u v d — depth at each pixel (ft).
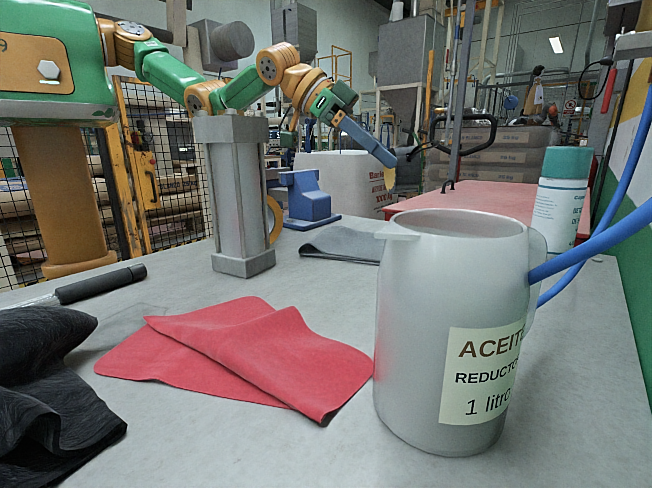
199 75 2.091
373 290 1.509
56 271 2.578
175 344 1.111
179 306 1.377
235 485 0.660
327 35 51.445
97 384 0.938
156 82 2.126
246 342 1.038
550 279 1.611
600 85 5.611
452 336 0.619
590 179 4.951
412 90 19.147
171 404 0.864
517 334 0.649
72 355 1.066
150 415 0.830
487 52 59.871
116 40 2.078
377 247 2.034
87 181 2.590
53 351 0.952
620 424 0.793
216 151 1.514
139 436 0.771
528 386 0.917
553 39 21.634
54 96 1.908
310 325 1.228
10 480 0.632
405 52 18.611
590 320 1.246
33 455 0.699
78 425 0.772
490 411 0.680
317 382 0.922
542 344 1.104
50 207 2.478
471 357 0.627
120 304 1.397
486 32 24.009
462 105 5.523
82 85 1.968
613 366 0.995
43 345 0.897
